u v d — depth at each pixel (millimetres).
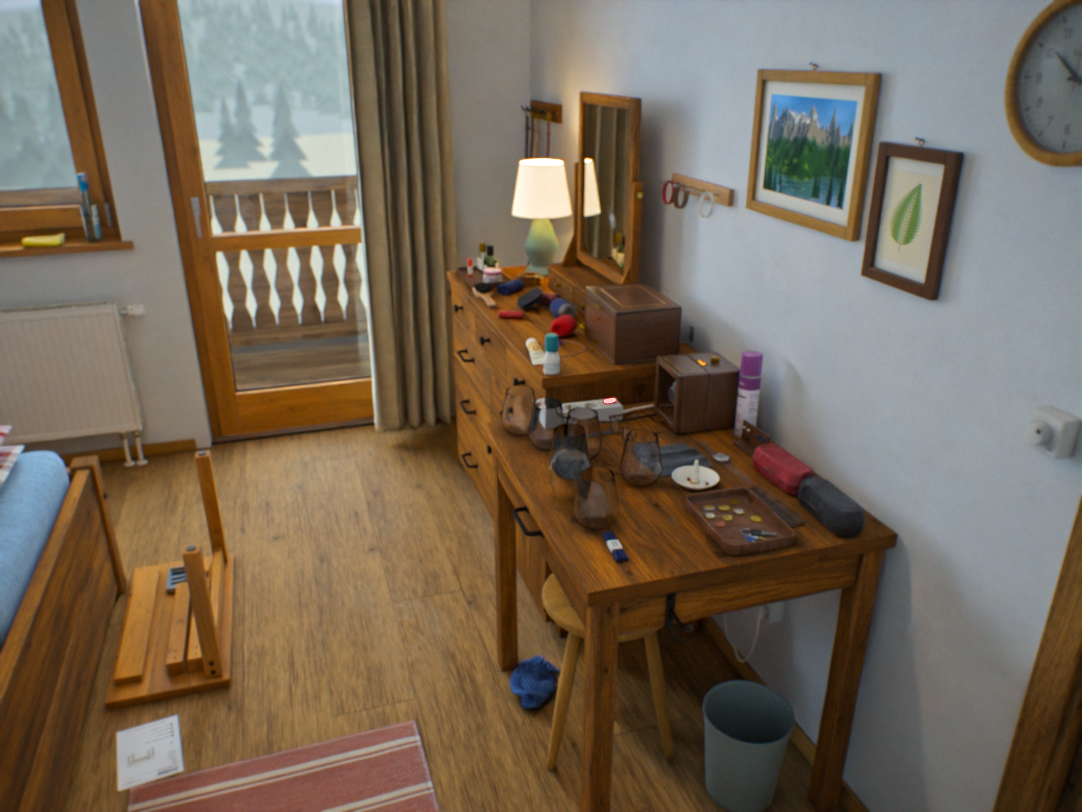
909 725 1753
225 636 2544
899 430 1675
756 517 1732
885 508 1744
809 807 1997
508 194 3808
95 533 2565
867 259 1677
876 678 1840
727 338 2284
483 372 2924
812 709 2100
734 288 2217
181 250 3577
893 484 1711
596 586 1522
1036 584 1401
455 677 2415
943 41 1452
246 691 2365
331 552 3020
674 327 2298
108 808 2001
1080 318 1265
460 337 3236
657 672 2047
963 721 1602
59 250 3309
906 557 1700
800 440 2010
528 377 2379
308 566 2938
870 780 1905
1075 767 1419
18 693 1767
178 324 3589
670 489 1857
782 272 1998
